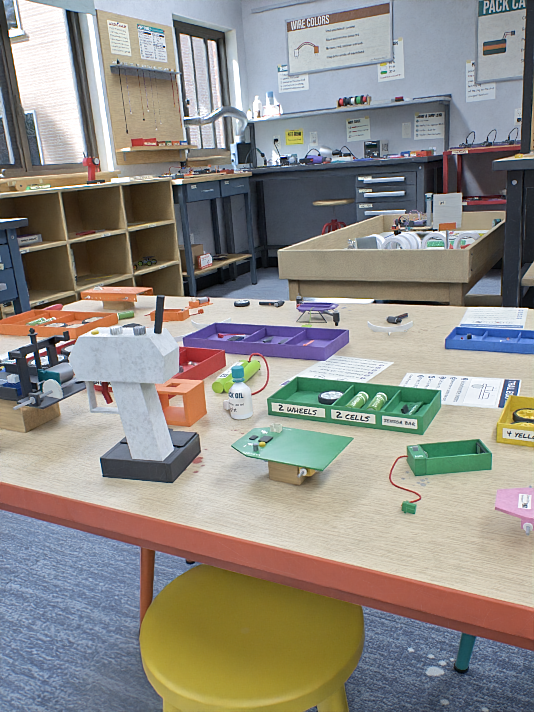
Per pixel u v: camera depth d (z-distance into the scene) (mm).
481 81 4709
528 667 1218
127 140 4249
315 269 2475
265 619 850
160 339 601
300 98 5389
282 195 5729
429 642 1299
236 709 720
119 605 1484
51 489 639
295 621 841
